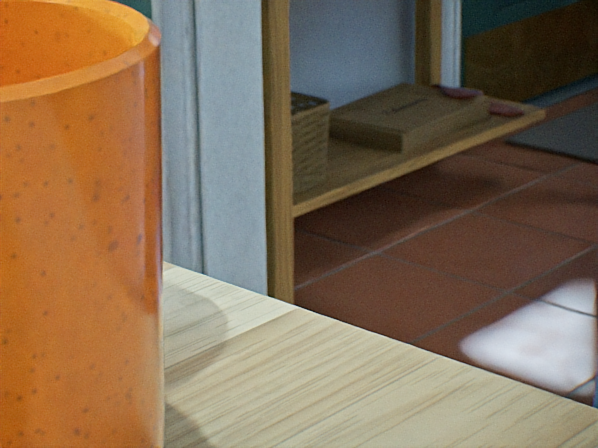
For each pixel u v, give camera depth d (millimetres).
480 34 3705
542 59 3919
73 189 228
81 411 239
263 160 2288
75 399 238
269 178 2404
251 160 2269
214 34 2168
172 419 341
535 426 332
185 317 394
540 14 3876
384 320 2691
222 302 402
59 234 228
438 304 2750
